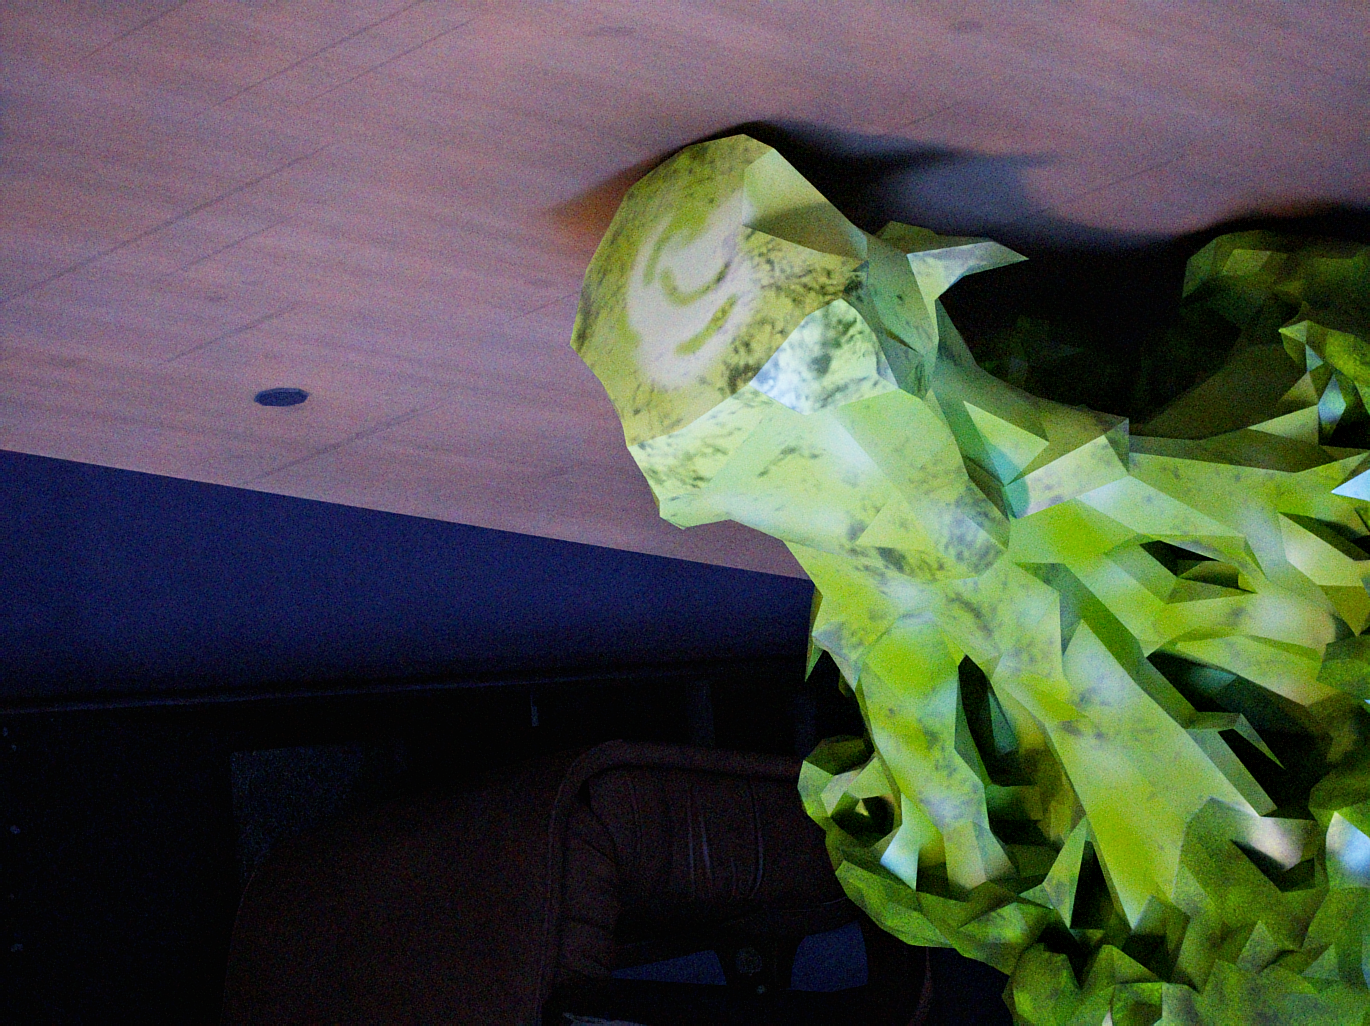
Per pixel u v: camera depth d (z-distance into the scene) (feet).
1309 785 1.900
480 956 11.753
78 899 14.372
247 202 1.841
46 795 14.383
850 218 1.945
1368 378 1.841
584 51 1.686
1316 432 1.863
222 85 1.688
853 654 1.853
